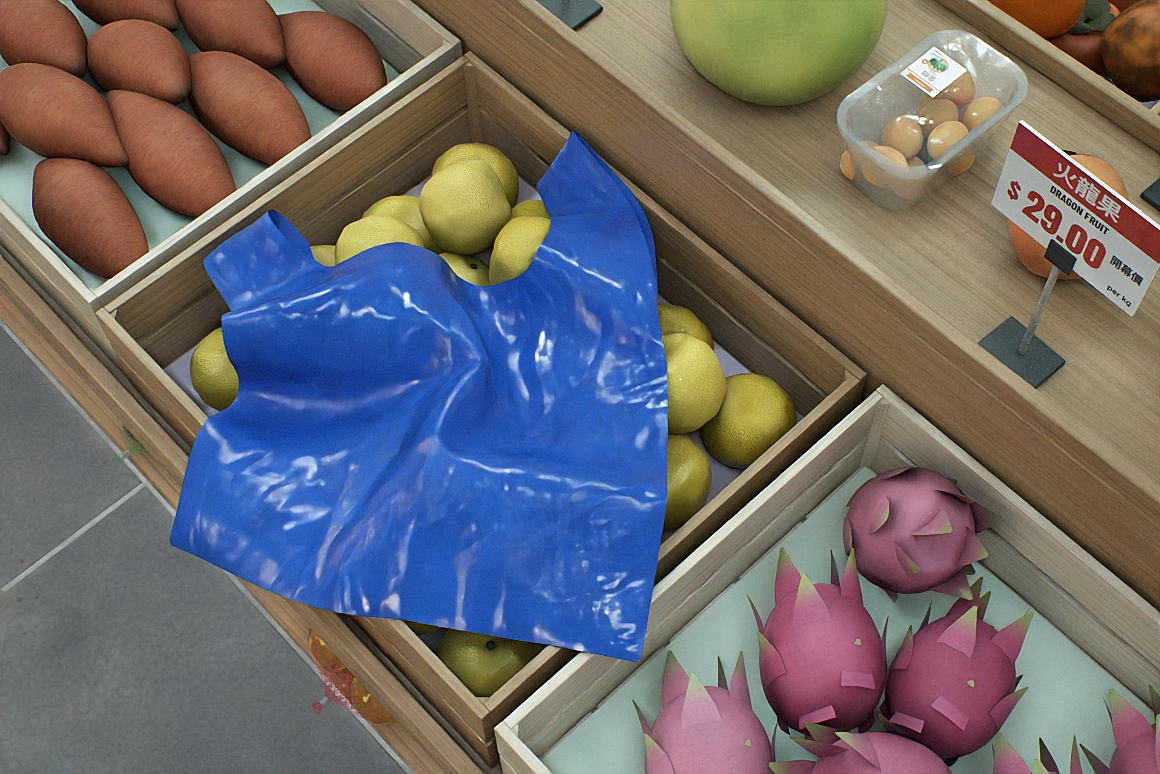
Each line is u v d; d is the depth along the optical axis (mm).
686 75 1067
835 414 1028
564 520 930
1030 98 1052
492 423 991
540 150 1167
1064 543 957
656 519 936
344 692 1538
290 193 1112
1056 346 952
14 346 1986
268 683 1753
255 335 976
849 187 1016
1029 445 939
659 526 937
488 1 1110
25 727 1731
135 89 1195
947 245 992
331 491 983
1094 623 986
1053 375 942
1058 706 996
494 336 1059
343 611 937
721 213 1047
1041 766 900
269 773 1701
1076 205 824
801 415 1107
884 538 970
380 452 985
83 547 1842
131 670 1763
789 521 1048
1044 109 1047
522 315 1061
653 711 998
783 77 991
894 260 987
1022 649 1016
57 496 1877
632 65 1072
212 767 1705
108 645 1779
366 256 1034
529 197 1208
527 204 1140
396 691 991
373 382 1012
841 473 1064
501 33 1125
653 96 1032
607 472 947
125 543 1844
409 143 1178
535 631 927
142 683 1755
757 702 1000
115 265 1136
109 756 1713
